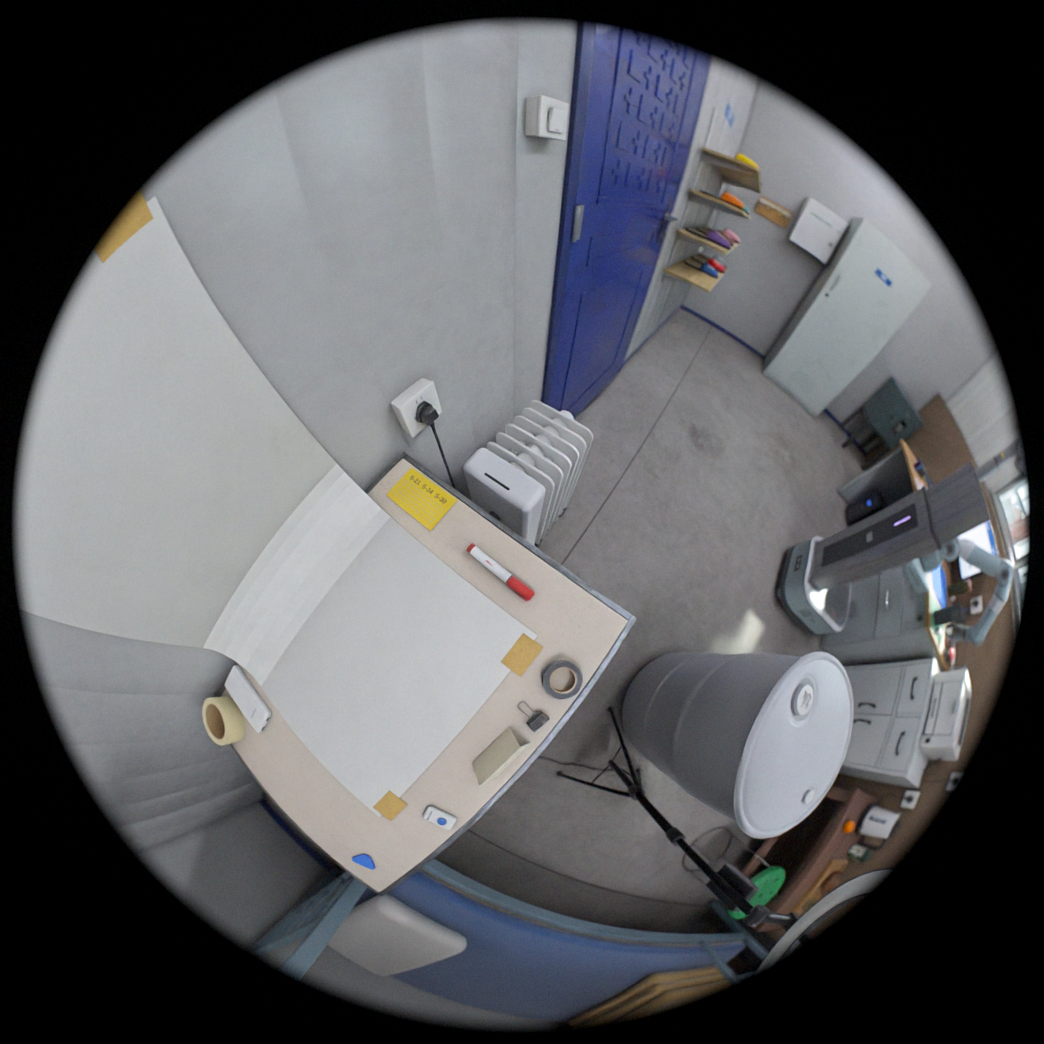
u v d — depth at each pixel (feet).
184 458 0.618
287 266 0.562
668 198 1.955
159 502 0.567
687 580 3.934
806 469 4.918
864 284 1.963
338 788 1.037
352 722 1.211
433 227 0.890
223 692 1.150
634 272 2.837
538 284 1.812
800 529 4.305
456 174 0.697
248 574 1.182
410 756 1.167
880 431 3.980
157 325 0.278
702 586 3.898
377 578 1.528
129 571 0.473
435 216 0.844
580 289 2.247
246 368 0.690
